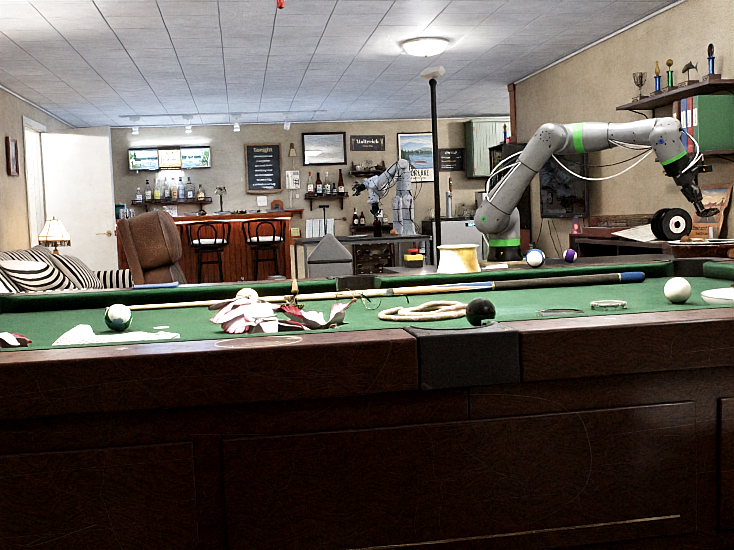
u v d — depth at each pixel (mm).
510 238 3603
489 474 1248
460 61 6855
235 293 2319
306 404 1207
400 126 10824
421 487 1234
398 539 1233
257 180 10584
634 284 2334
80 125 10030
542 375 1241
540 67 7291
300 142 10644
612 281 2359
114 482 1166
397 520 1231
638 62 5599
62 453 1153
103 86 7318
